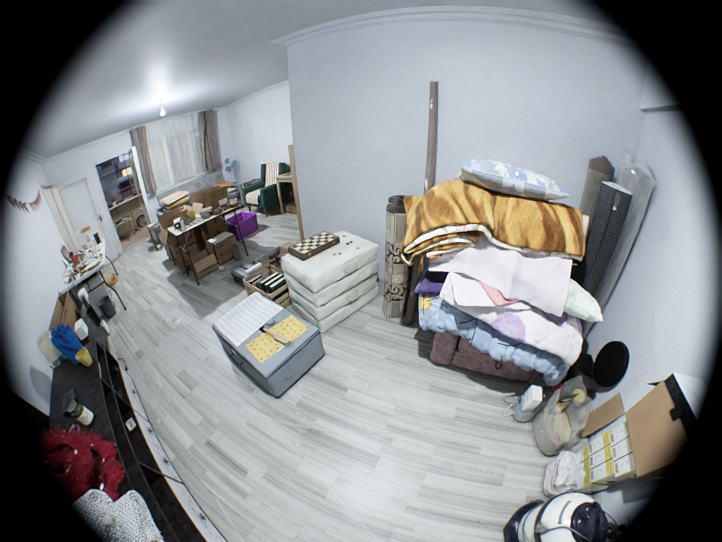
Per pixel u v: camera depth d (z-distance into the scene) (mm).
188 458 1109
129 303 2472
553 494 755
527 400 1240
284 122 4096
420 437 1330
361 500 1013
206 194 2753
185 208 2997
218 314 2328
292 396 1612
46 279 1290
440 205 1232
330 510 960
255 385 1672
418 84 1494
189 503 770
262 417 1457
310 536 820
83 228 2866
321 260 2005
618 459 580
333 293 2010
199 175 5047
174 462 1057
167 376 1644
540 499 770
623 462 536
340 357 1905
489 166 1101
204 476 1032
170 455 1090
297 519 901
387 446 1298
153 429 1186
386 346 1980
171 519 605
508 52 1050
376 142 1916
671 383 433
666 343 626
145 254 3722
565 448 1024
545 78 1034
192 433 1271
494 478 1012
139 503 409
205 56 1447
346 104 1810
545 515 536
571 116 1090
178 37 930
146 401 1400
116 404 884
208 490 959
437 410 1478
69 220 2558
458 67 1288
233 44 1387
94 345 1061
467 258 1256
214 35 1105
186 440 1216
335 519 915
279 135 4336
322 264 1942
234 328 1744
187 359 1824
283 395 1615
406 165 1927
